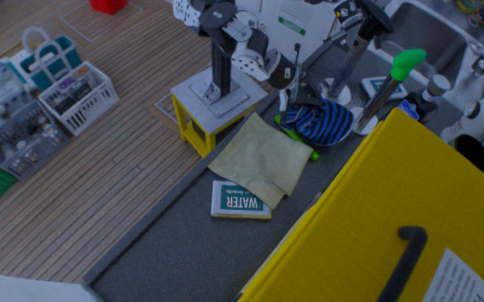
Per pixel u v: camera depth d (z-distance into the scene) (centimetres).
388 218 24.7
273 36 166.8
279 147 57.9
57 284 34.0
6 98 143.2
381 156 28.0
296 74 46.3
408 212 25.1
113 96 177.5
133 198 145.4
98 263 44.0
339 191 26.0
